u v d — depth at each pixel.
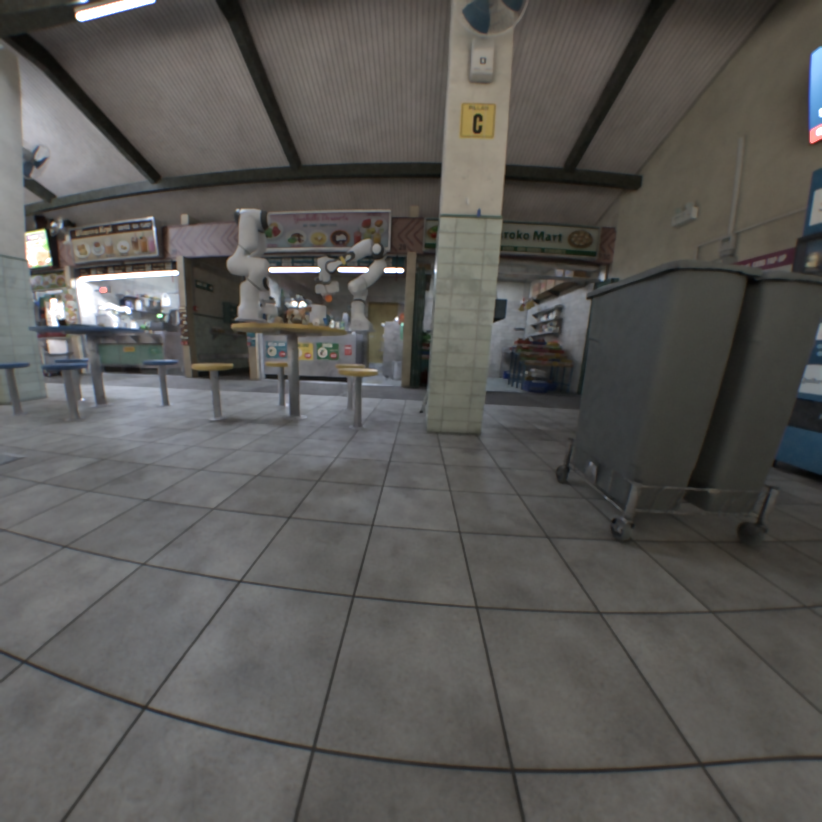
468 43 1.568
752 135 2.131
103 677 0.422
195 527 0.880
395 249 4.538
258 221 1.662
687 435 0.809
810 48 1.668
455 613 0.631
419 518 1.013
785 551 0.816
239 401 3.039
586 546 0.877
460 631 0.586
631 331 0.891
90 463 1.278
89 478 1.131
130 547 0.757
